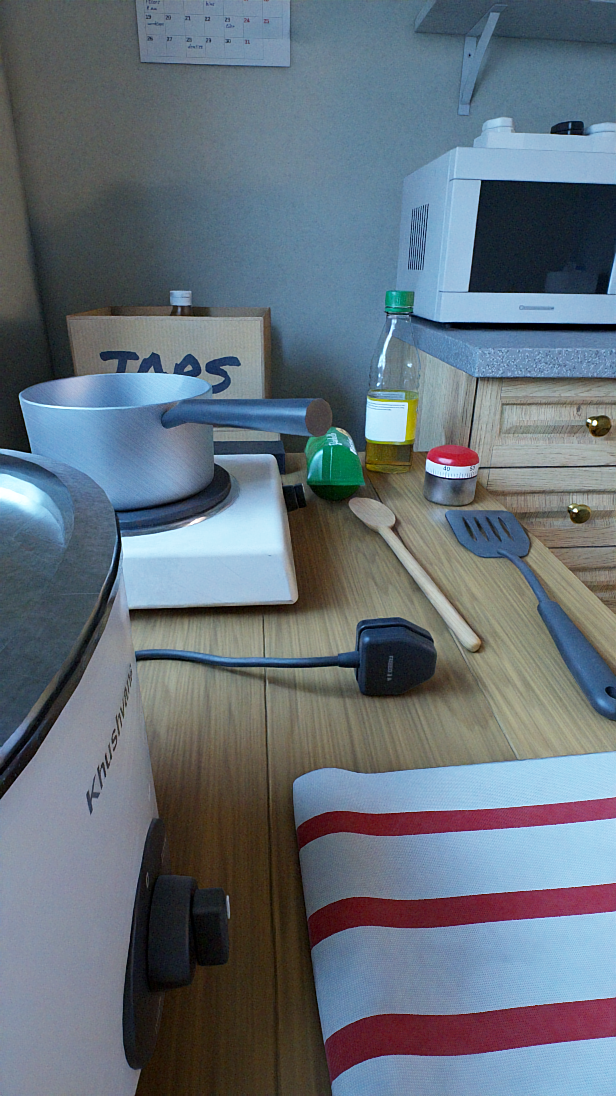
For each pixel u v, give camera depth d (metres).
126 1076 0.167
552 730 0.361
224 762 0.335
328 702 0.382
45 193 1.243
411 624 0.384
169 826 0.296
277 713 0.372
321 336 1.418
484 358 0.801
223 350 0.960
